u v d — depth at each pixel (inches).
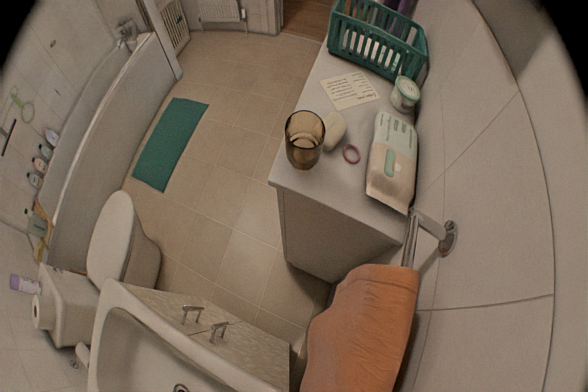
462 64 9.22
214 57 64.11
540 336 2.70
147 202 53.70
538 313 3.02
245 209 52.86
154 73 50.07
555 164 2.50
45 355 13.99
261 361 22.80
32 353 11.40
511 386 3.36
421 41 15.78
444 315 8.78
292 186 17.31
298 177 17.45
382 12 26.65
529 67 2.88
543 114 2.75
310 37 65.66
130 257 34.84
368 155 17.88
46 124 28.54
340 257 29.20
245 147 56.06
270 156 55.45
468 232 8.21
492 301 5.59
